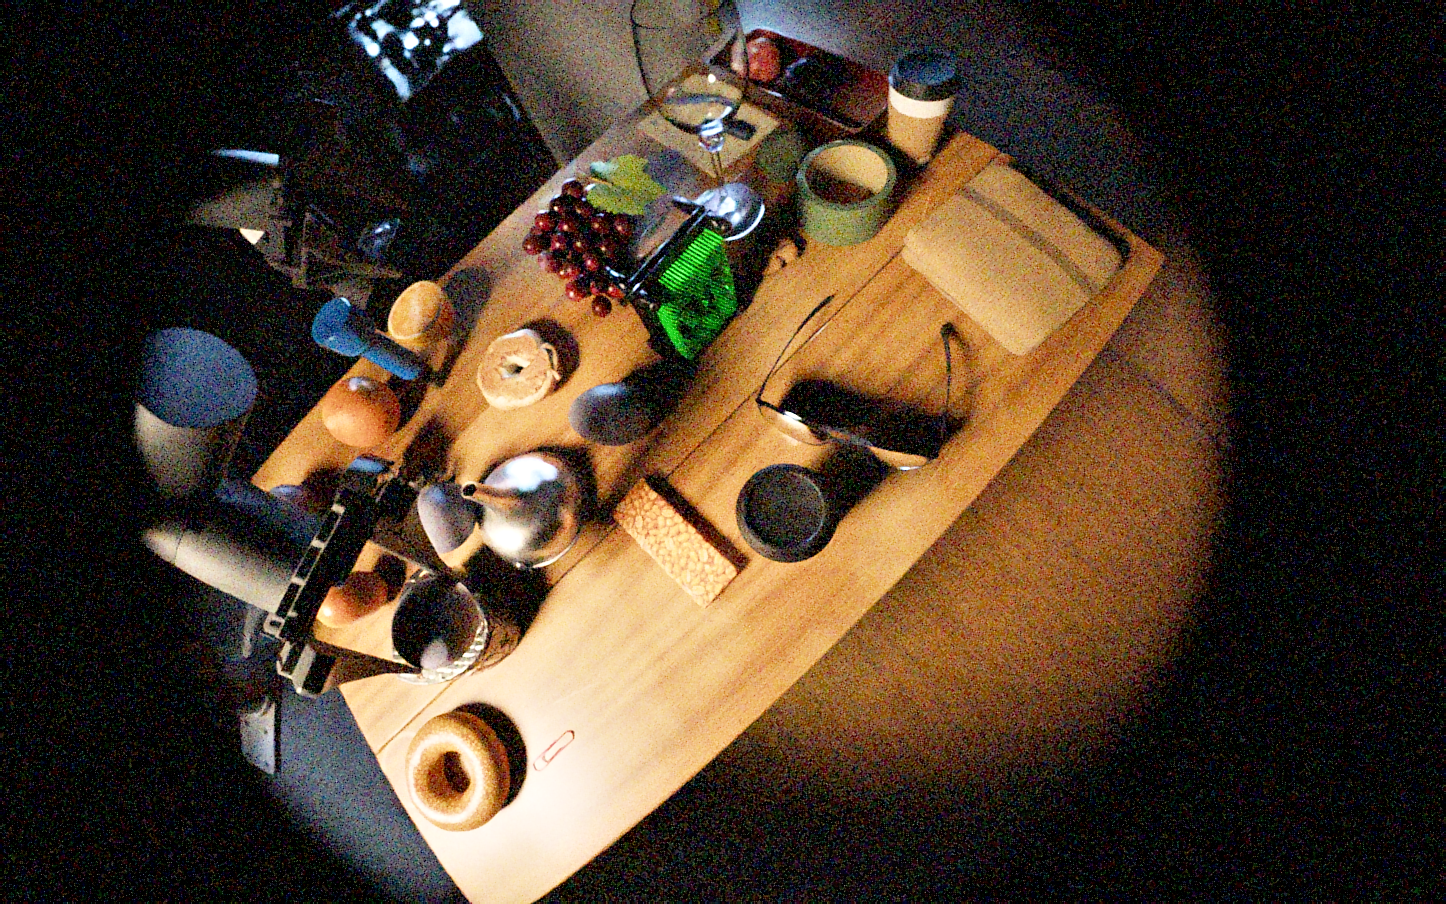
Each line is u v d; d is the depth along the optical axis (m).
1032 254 0.383
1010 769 0.840
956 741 0.881
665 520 0.414
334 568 0.217
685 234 0.361
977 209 0.409
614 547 0.433
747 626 0.388
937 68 0.384
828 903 0.835
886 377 0.422
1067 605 0.905
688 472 0.438
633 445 0.458
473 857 0.376
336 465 0.537
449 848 0.382
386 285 1.623
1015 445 0.381
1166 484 0.915
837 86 0.531
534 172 1.617
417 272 1.603
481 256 0.579
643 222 0.536
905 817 0.859
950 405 0.403
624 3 0.793
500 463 0.486
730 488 0.425
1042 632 0.902
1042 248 0.384
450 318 0.522
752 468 0.426
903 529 0.383
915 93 0.389
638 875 0.929
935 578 0.982
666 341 0.434
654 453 0.451
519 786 0.388
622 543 0.432
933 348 0.420
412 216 1.706
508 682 0.418
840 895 0.836
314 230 0.287
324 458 0.545
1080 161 1.178
